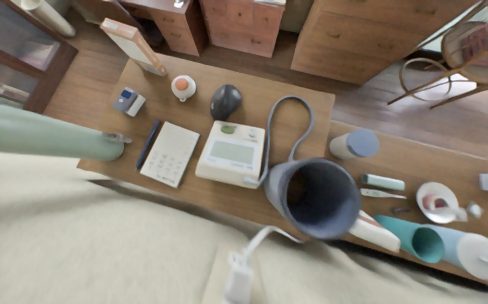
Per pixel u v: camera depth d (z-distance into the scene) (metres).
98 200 0.261
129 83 0.364
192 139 0.324
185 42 1.236
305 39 1.012
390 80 1.274
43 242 0.144
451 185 0.382
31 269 0.117
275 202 0.202
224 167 0.240
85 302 0.105
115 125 0.343
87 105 1.294
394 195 0.373
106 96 1.307
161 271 0.150
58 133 0.211
